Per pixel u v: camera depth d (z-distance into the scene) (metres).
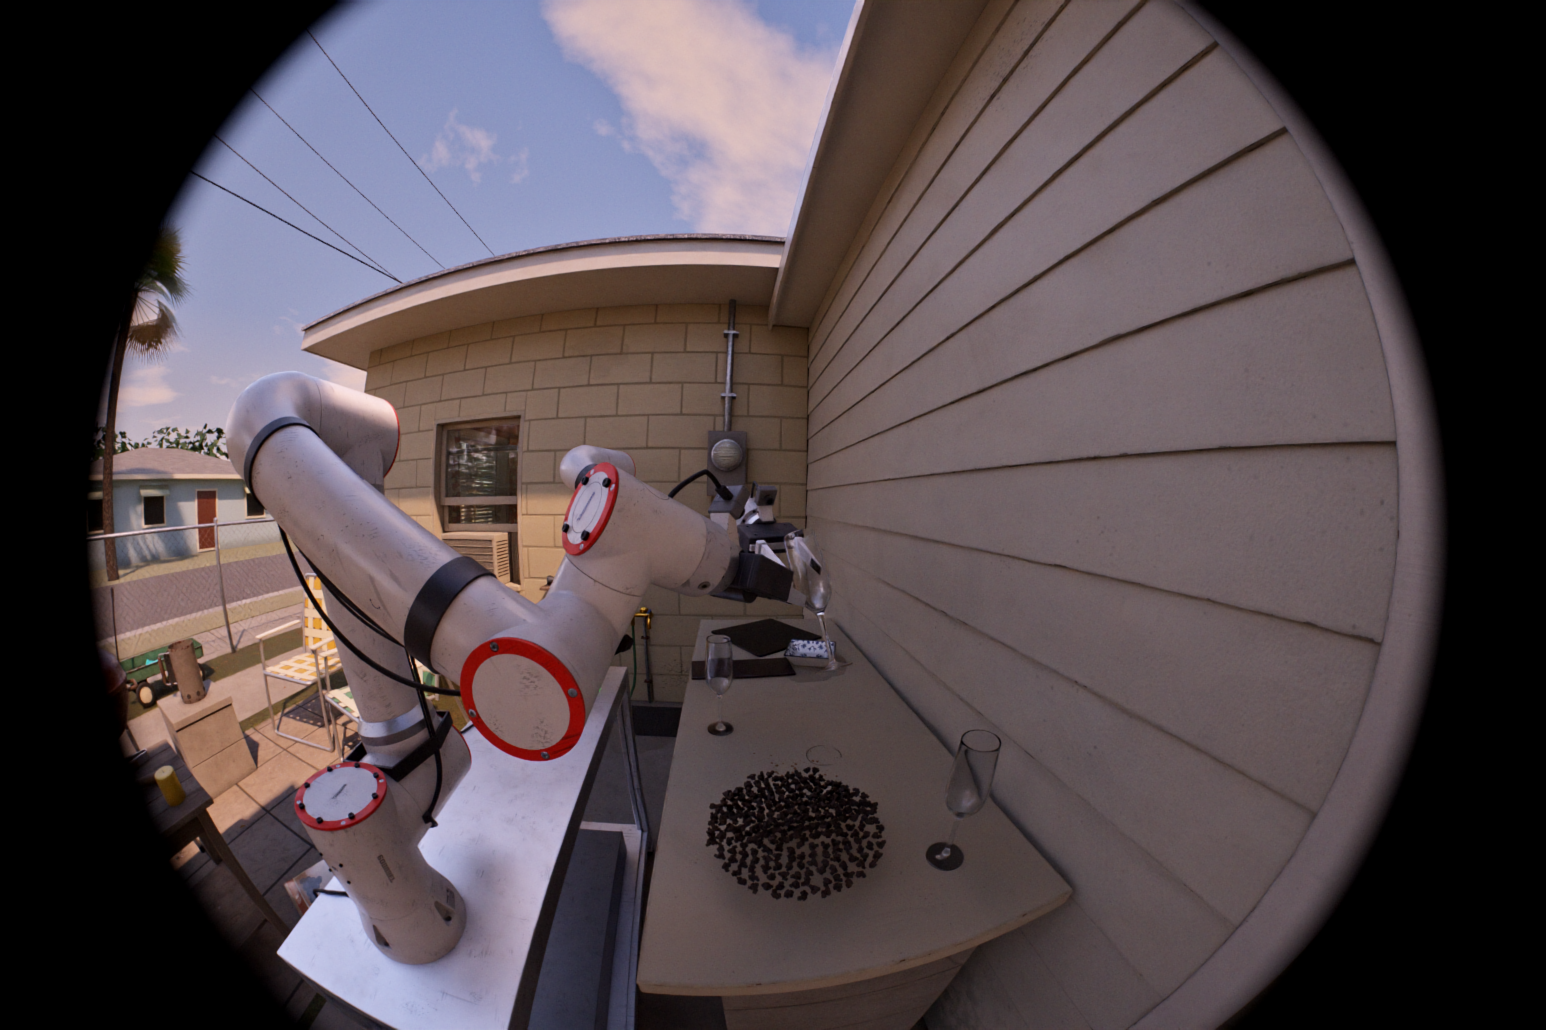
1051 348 0.449
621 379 2.165
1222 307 0.173
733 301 2.129
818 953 0.276
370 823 0.172
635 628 2.297
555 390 2.123
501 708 0.176
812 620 1.628
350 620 0.260
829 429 1.815
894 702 0.906
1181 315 0.227
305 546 0.143
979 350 0.639
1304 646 0.111
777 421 2.287
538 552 2.194
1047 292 0.435
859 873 0.344
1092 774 0.341
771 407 2.276
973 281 0.618
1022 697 0.519
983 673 0.635
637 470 2.223
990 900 0.310
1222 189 0.109
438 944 0.168
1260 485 0.169
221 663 0.969
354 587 0.155
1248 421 0.173
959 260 0.645
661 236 1.643
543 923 0.279
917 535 0.933
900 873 0.390
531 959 0.217
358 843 0.151
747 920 0.326
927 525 0.884
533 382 2.101
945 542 0.811
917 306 0.874
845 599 1.527
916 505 0.946
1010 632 0.568
